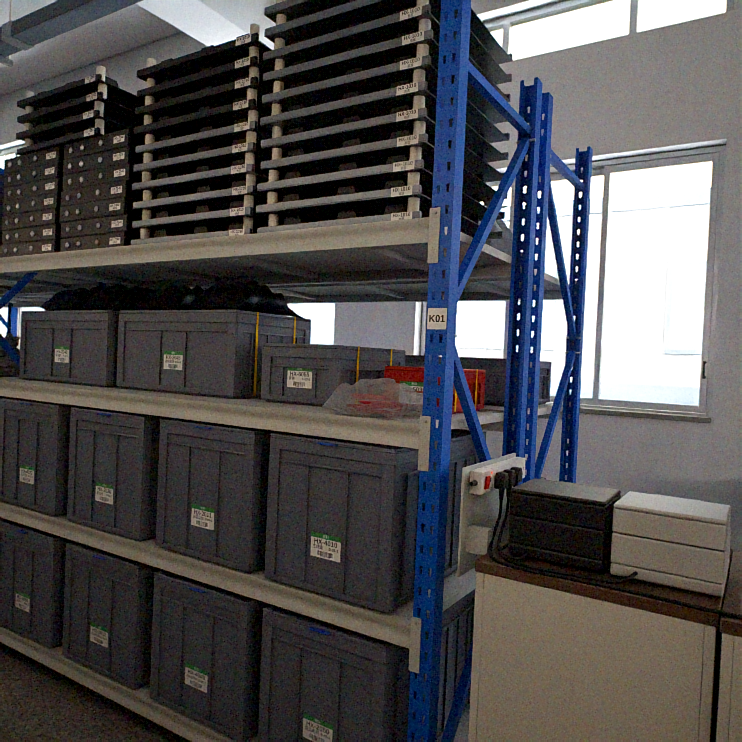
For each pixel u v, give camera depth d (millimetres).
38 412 2348
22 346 2656
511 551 1370
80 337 2447
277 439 1723
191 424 1906
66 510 2328
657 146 3839
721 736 1072
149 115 2070
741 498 3589
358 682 1586
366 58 1616
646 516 1226
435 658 1483
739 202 3605
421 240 1489
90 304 2504
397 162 1542
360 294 3042
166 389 2201
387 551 1536
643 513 1230
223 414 1839
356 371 1929
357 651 1580
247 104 1810
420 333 4807
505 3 4364
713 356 3757
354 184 1674
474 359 2331
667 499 1322
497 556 1367
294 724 1694
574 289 2544
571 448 2545
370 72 1585
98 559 2146
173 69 2002
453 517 1849
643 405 3970
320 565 1652
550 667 1249
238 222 1892
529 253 1917
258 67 1828
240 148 1826
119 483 2100
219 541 1850
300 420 1686
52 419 2300
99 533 2141
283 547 1718
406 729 1666
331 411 1733
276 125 1776
